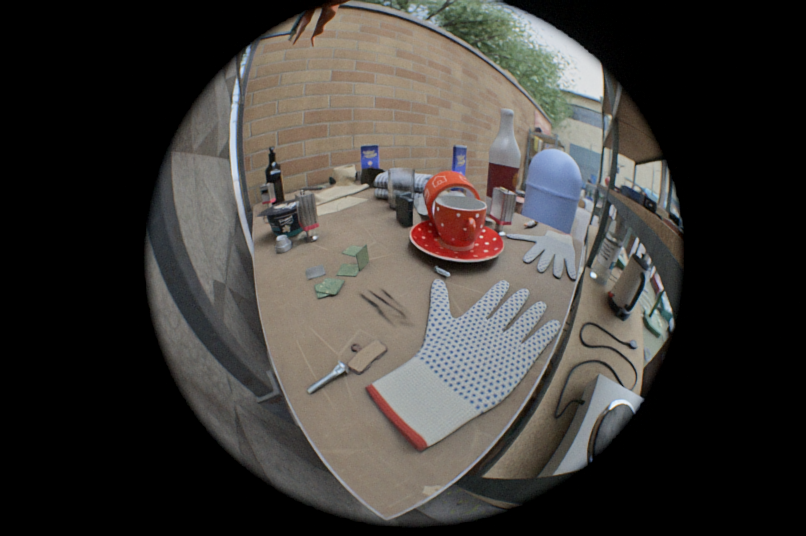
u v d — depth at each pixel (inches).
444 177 12.60
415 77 34.91
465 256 11.52
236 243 20.43
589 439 4.08
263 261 11.33
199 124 5.06
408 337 7.26
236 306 12.46
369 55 25.24
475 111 53.44
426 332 7.33
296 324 7.31
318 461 6.76
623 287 14.79
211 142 8.92
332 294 8.91
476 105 52.45
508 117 14.02
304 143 28.40
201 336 2.30
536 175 45.53
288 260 11.54
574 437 5.03
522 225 17.50
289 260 11.54
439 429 3.88
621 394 5.54
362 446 3.58
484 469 6.63
